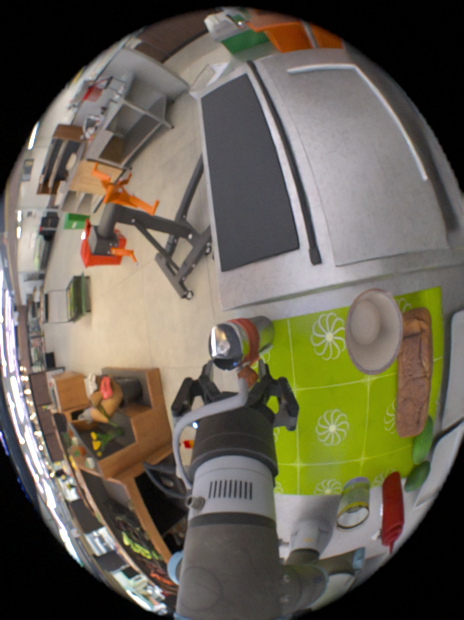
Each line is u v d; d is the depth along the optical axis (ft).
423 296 0.764
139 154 6.740
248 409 0.545
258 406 0.676
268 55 1.804
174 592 3.945
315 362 1.174
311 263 0.804
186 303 5.554
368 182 0.660
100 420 5.957
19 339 31.240
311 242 0.778
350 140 0.664
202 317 5.303
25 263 21.076
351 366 1.056
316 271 0.860
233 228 1.027
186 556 0.226
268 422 0.558
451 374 0.560
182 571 0.196
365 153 0.636
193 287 5.400
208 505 0.318
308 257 0.874
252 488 0.352
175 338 5.852
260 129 0.897
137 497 4.160
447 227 0.416
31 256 22.570
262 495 0.346
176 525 5.557
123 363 7.616
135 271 6.778
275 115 0.781
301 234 0.881
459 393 0.499
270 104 0.783
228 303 1.098
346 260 0.768
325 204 0.790
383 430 0.923
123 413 5.495
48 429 11.939
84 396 10.259
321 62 0.589
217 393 0.710
